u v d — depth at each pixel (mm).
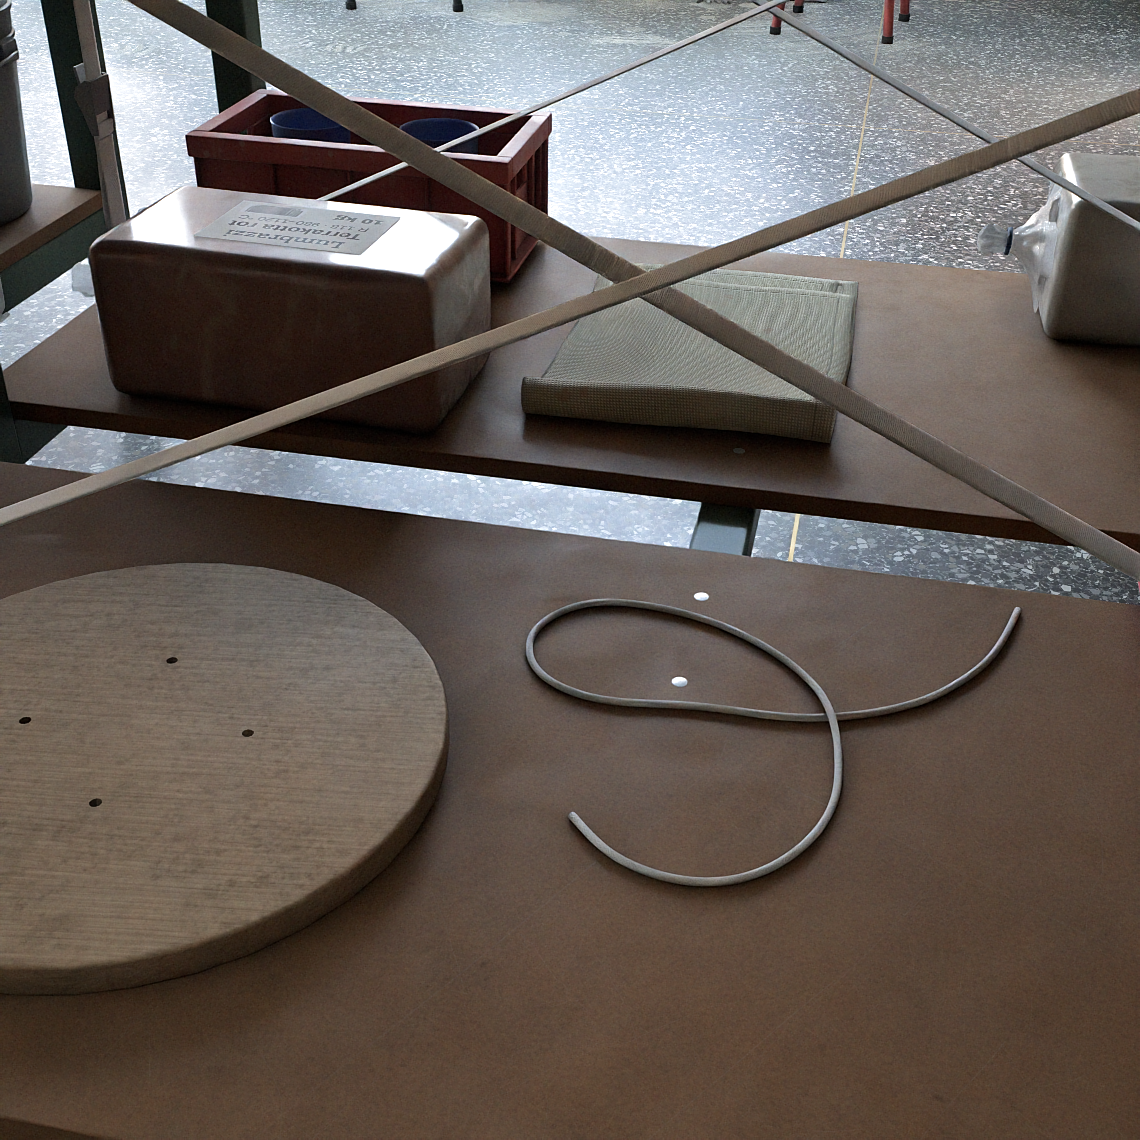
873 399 1119
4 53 1345
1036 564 1325
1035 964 632
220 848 659
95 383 1118
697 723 771
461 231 1065
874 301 1293
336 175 1281
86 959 602
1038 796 726
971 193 2263
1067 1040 598
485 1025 598
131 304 1045
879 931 647
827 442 1044
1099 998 617
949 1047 593
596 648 829
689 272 544
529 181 1355
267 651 790
